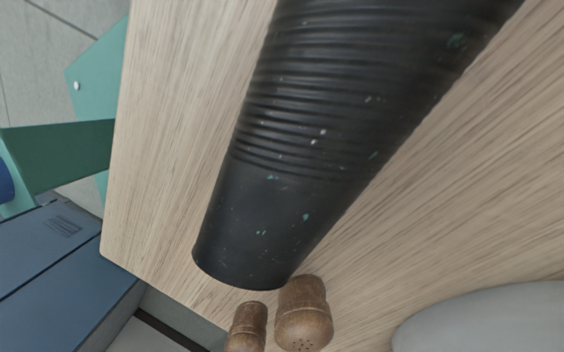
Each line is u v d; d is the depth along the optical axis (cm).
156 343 129.4
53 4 62.0
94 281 78.3
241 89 15.6
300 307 18.7
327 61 8.6
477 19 7.2
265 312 25.7
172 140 19.6
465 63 8.3
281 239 13.7
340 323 24.0
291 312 19.1
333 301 22.8
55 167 45.1
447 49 7.7
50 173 44.3
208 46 14.9
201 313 32.7
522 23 10.2
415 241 16.9
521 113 11.7
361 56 8.1
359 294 21.2
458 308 17.2
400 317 21.0
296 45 9.0
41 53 71.2
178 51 15.7
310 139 10.1
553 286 14.6
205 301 30.7
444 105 12.5
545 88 11.0
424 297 19.0
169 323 137.9
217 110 16.9
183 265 28.2
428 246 16.8
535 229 14.0
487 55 11.1
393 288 19.6
